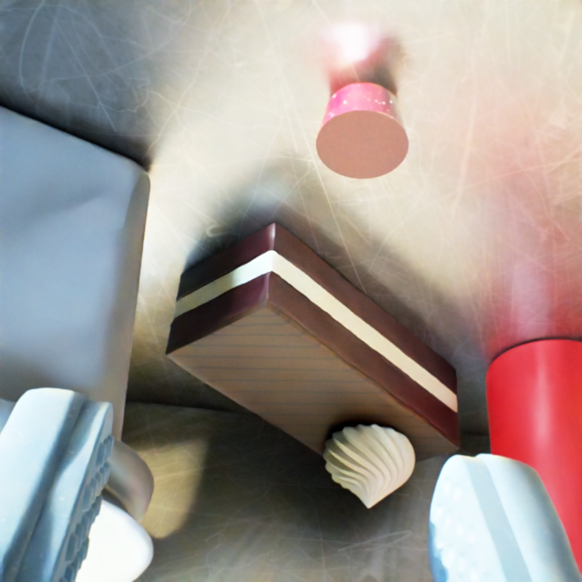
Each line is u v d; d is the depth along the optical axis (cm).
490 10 25.9
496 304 36.2
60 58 28.3
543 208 31.8
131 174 30.3
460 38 26.7
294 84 28.4
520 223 32.5
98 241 27.8
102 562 25.1
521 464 11.6
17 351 24.1
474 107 28.6
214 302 33.1
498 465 11.4
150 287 37.0
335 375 33.7
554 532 10.3
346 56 27.5
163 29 27.2
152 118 30.0
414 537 40.4
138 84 28.9
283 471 42.1
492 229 32.8
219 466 42.0
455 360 39.4
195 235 34.3
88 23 27.2
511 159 30.2
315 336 32.3
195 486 41.3
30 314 25.1
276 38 27.1
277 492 41.4
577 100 28.1
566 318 36.5
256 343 32.4
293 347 32.4
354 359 33.7
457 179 31.0
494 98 28.3
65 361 24.5
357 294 35.7
